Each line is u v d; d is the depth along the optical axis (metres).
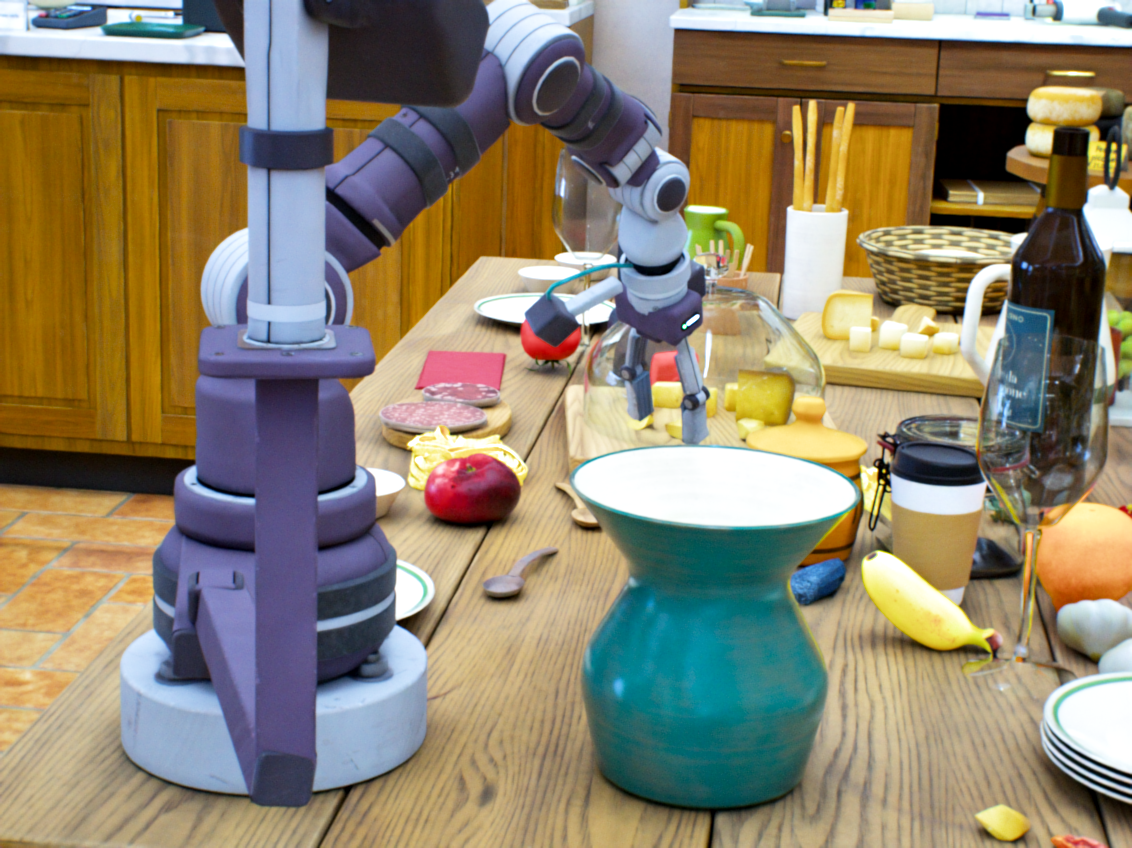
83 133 3.939
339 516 1.099
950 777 1.146
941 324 2.244
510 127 5.615
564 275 2.476
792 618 1.099
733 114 5.508
